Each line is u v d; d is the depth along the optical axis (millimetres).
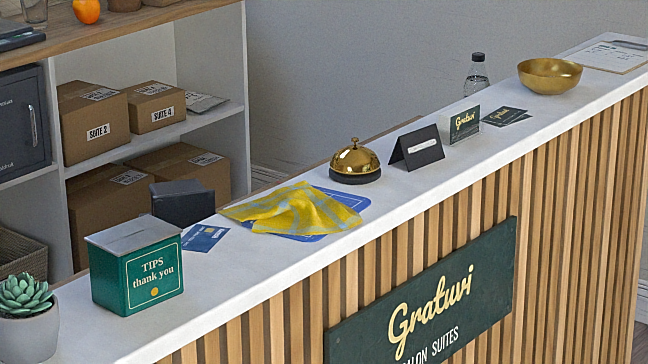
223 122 4179
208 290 1622
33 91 3380
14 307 1428
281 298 1802
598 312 2750
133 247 1534
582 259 2618
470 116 2124
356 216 1811
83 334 1517
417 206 1906
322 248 1738
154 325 1536
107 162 3664
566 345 2656
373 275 1982
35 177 3600
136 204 3841
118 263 1524
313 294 1862
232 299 1601
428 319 2130
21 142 3388
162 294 1587
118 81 4048
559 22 3573
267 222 1811
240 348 1753
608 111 2543
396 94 4025
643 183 2783
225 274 1665
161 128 3887
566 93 2361
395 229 2013
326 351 1916
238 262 1698
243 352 1782
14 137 3365
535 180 2359
